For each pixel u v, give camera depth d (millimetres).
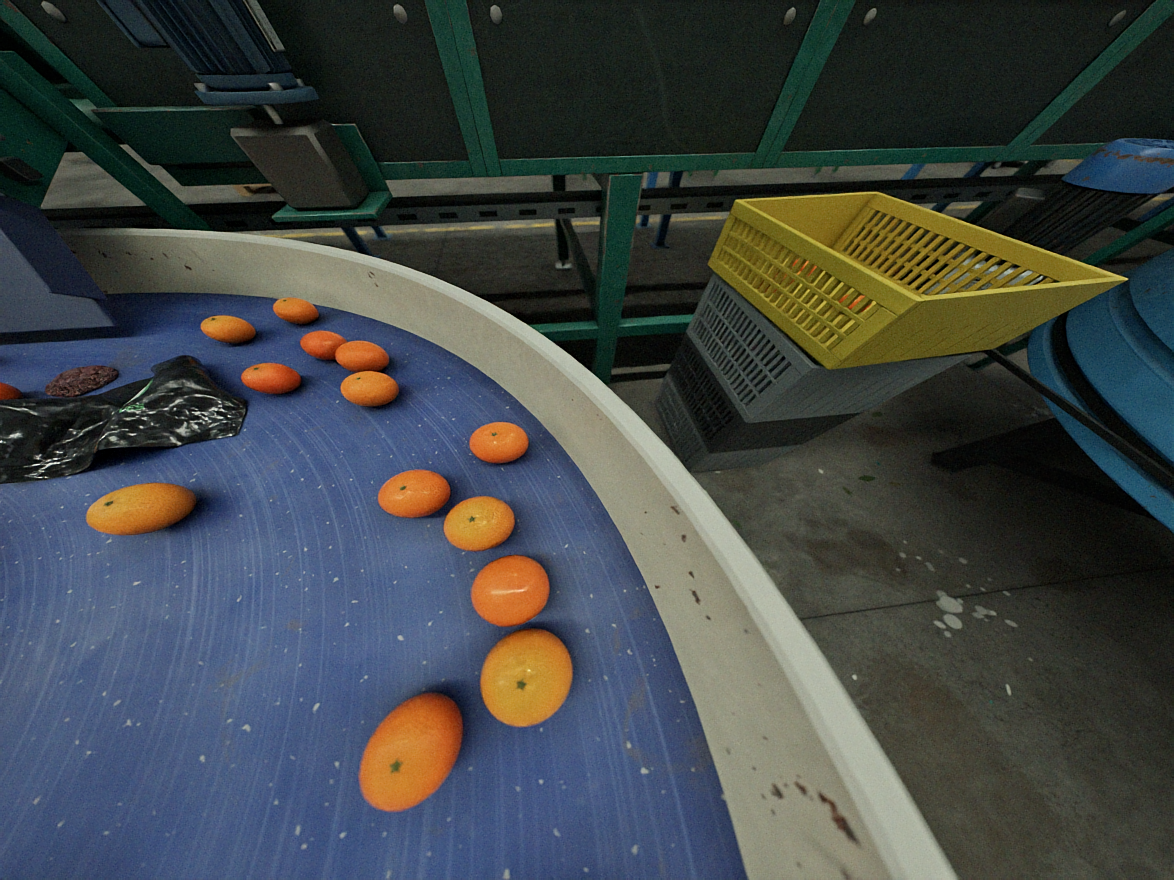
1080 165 593
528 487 346
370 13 426
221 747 218
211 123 488
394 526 318
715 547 199
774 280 581
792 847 163
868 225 681
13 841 193
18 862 188
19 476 344
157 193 543
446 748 192
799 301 538
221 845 192
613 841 192
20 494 341
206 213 720
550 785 207
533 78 500
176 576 289
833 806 143
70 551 303
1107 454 590
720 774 209
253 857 189
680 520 225
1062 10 495
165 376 401
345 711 230
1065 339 757
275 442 386
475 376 463
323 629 262
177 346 509
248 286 598
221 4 352
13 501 336
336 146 503
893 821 128
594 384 292
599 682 240
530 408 415
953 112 604
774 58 509
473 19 440
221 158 527
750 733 189
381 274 464
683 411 1113
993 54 534
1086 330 709
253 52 385
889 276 669
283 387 417
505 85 503
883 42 506
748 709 189
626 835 194
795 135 610
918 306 389
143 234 536
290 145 454
